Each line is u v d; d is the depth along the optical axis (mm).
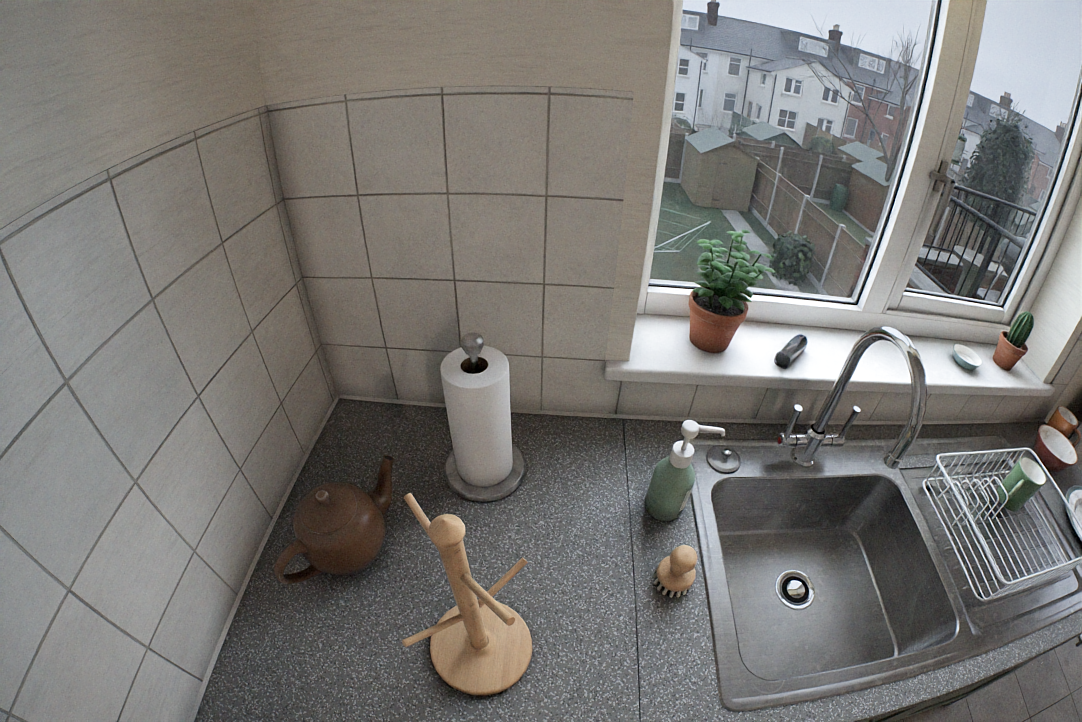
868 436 879
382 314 806
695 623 583
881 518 797
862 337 644
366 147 625
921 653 491
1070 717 741
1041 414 882
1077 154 612
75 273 301
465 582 385
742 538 878
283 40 524
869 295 904
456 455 742
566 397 902
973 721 906
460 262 738
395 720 459
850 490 817
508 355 847
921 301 911
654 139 610
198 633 455
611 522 727
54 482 274
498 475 757
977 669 444
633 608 606
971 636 490
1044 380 818
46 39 201
